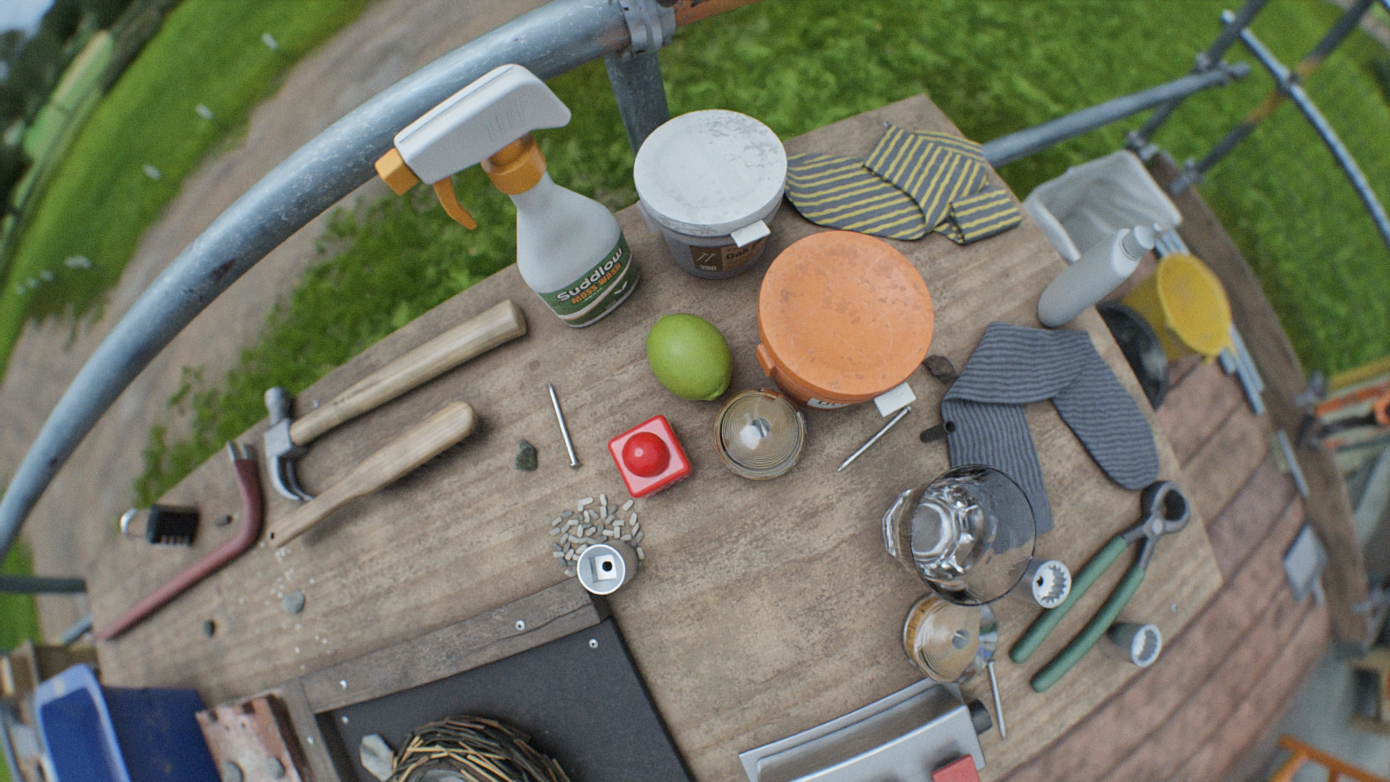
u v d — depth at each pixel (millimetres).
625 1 237
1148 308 960
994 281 362
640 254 404
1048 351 329
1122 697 865
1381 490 848
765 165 299
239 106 6466
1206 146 3925
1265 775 618
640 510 346
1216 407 1028
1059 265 359
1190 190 1046
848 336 263
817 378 256
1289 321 3145
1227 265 1011
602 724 294
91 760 233
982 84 4344
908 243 380
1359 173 437
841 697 293
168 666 345
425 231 4576
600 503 351
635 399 370
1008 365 327
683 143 313
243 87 6704
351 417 383
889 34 4742
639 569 335
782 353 262
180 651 349
